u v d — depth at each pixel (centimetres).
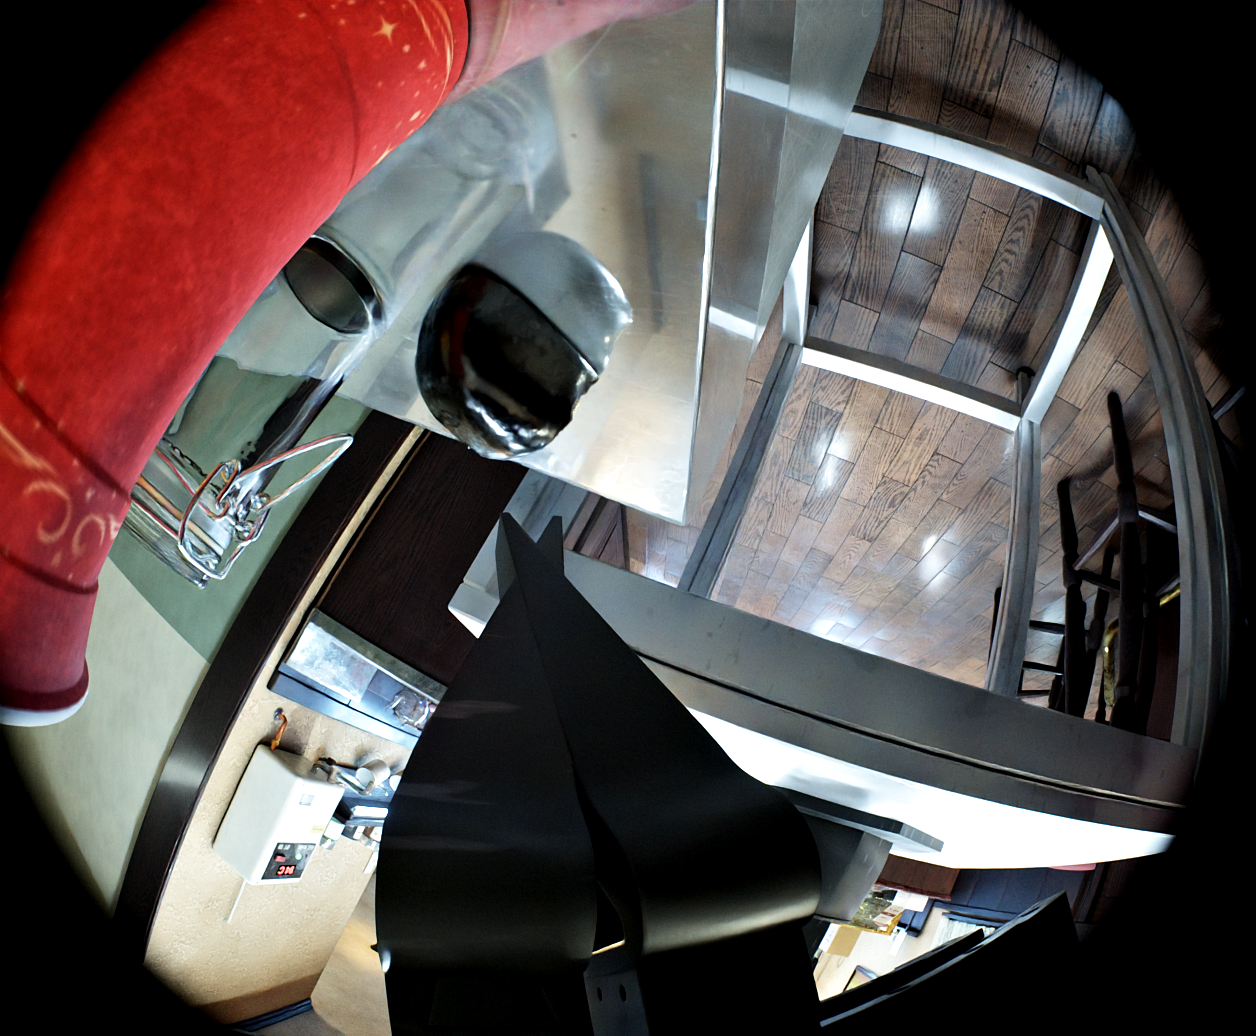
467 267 12.4
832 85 17.5
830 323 103.3
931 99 57.0
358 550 133.2
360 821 147.0
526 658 7.6
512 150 9.1
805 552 176.5
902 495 133.3
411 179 10.5
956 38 46.1
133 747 104.3
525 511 31.9
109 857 87.8
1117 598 115.6
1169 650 78.9
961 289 81.6
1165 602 78.1
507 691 7.0
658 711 7.2
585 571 29.7
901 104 60.4
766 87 8.7
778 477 151.9
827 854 34.6
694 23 5.8
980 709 22.5
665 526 203.8
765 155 10.6
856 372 92.6
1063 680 115.7
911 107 59.9
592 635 8.2
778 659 25.8
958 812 23.3
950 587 154.1
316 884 161.3
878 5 33.7
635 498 18.1
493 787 5.8
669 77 6.8
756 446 85.0
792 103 11.4
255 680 113.0
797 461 142.8
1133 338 65.3
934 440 113.5
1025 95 47.1
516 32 6.8
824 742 23.3
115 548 132.7
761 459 83.9
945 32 46.3
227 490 11.1
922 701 23.4
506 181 9.8
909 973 6.7
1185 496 26.6
